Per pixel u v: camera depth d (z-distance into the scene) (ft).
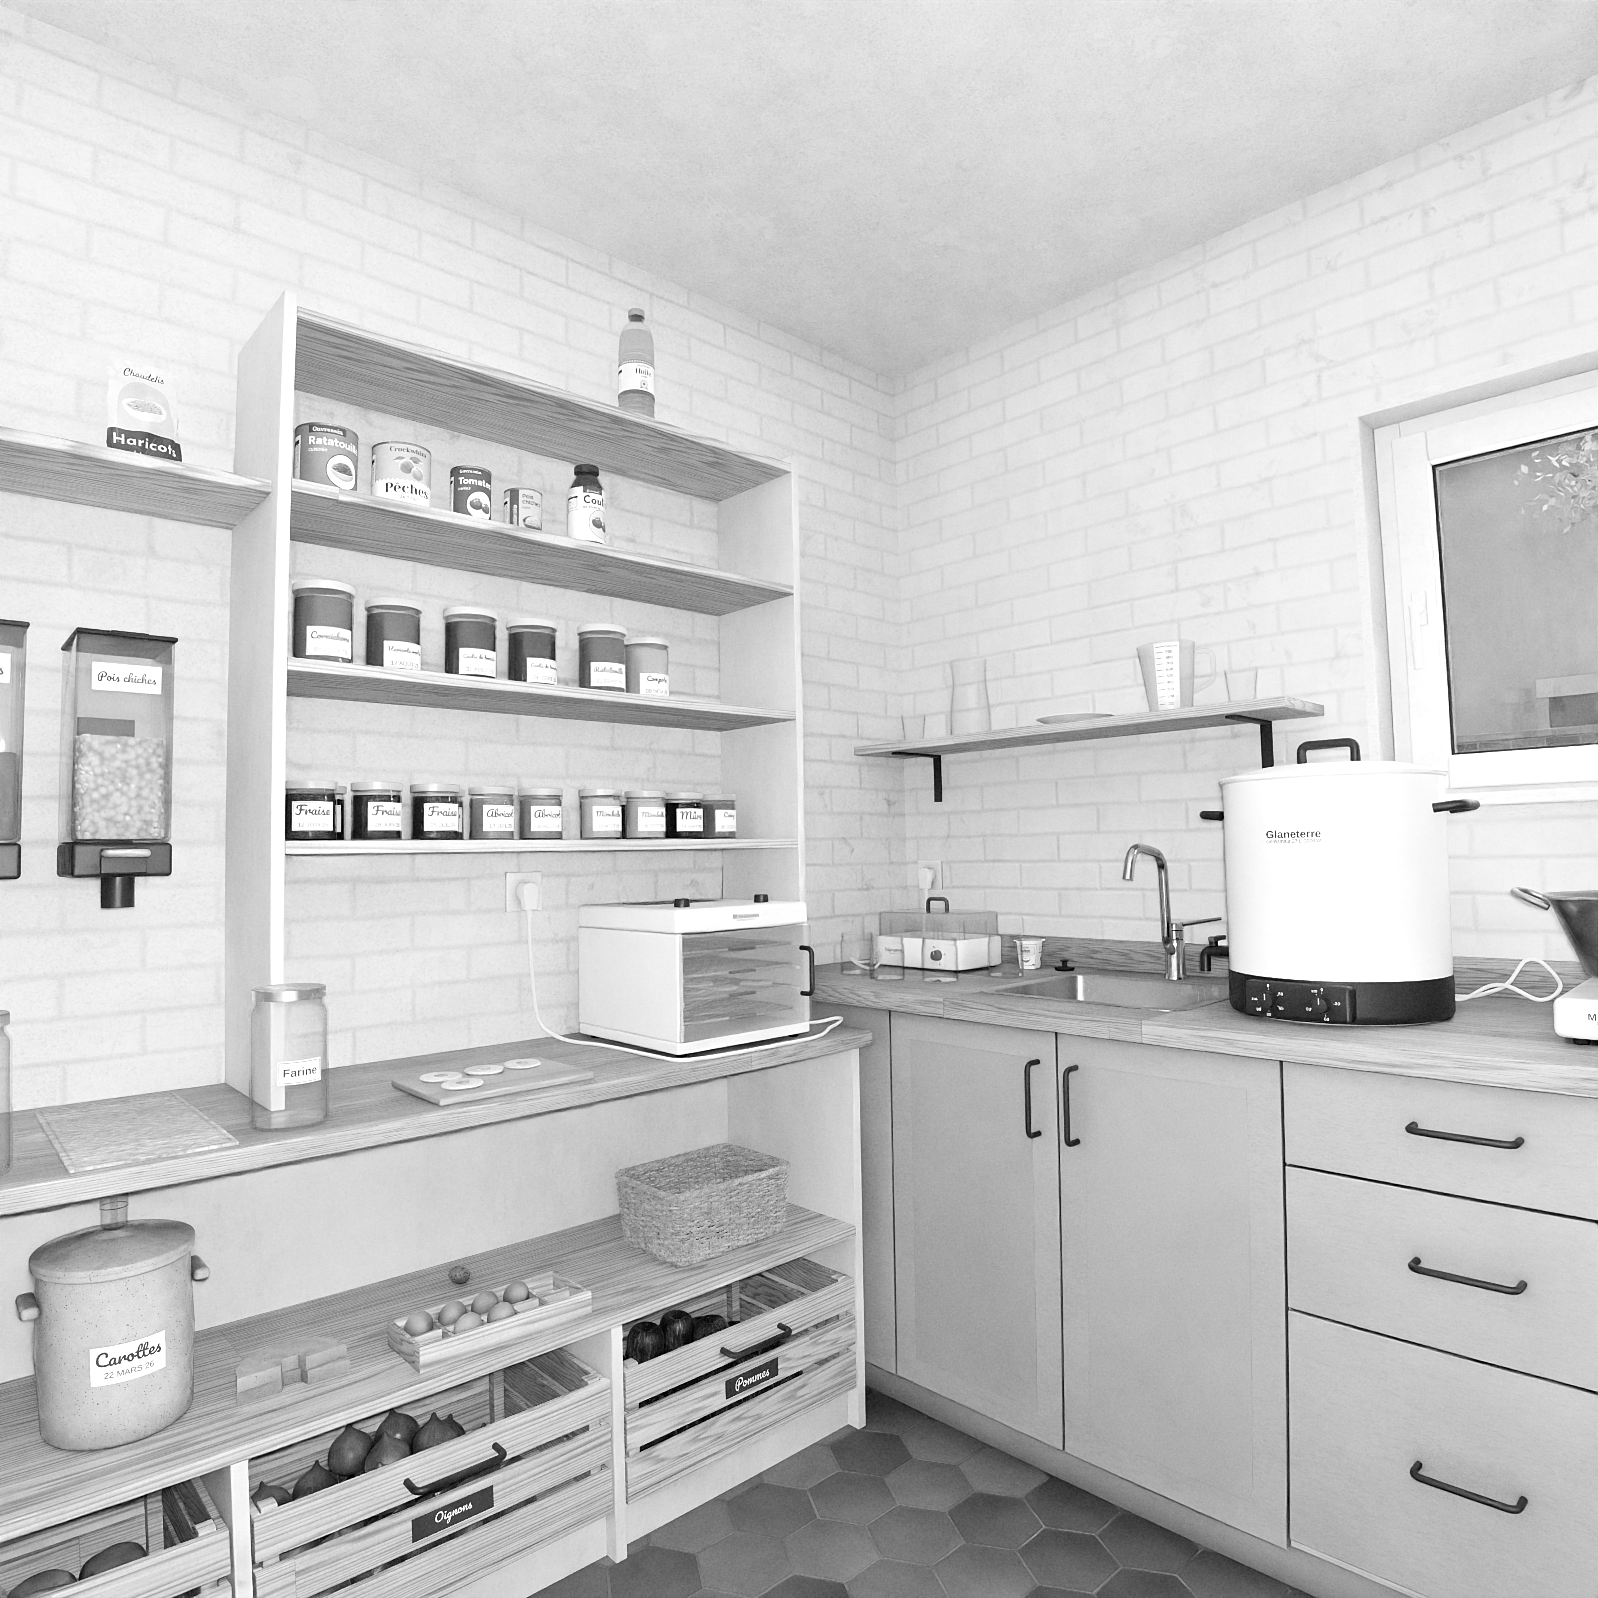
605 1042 6.616
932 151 6.441
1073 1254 5.858
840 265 7.744
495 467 6.822
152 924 5.307
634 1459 5.543
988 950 8.045
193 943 5.436
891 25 5.396
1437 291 6.278
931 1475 6.197
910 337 8.881
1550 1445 4.115
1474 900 6.081
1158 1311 5.458
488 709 6.546
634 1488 5.530
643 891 7.455
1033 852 8.439
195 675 5.514
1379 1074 4.694
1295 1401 4.907
